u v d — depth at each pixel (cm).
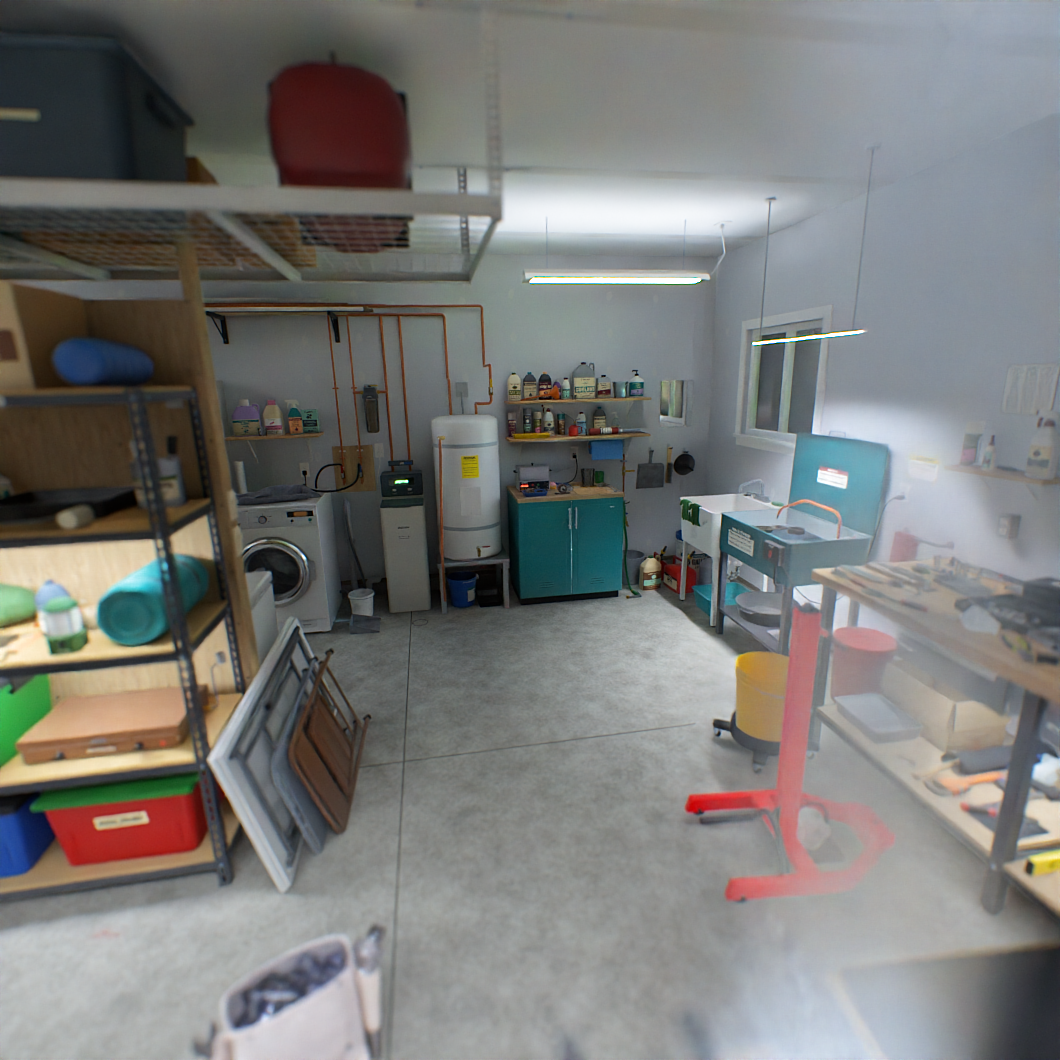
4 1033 166.0
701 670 360.2
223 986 177.5
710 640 400.6
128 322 205.7
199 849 214.6
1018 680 175.2
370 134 157.7
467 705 327.7
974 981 112.1
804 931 7.7
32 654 188.1
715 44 172.6
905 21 5.2
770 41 171.8
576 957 183.8
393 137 161.1
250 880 215.3
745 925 193.1
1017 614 208.9
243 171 265.7
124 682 236.1
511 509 481.3
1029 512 245.2
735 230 397.1
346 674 365.9
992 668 183.2
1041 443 227.9
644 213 350.2
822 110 217.9
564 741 293.2
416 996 173.3
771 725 265.7
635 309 482.3
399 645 404.4
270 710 236.1
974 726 239.1
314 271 264.3
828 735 7.0
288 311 412.6
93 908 205.3
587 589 470.7
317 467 468.6
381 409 466.3
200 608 223.6
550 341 476.6
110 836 206.0
